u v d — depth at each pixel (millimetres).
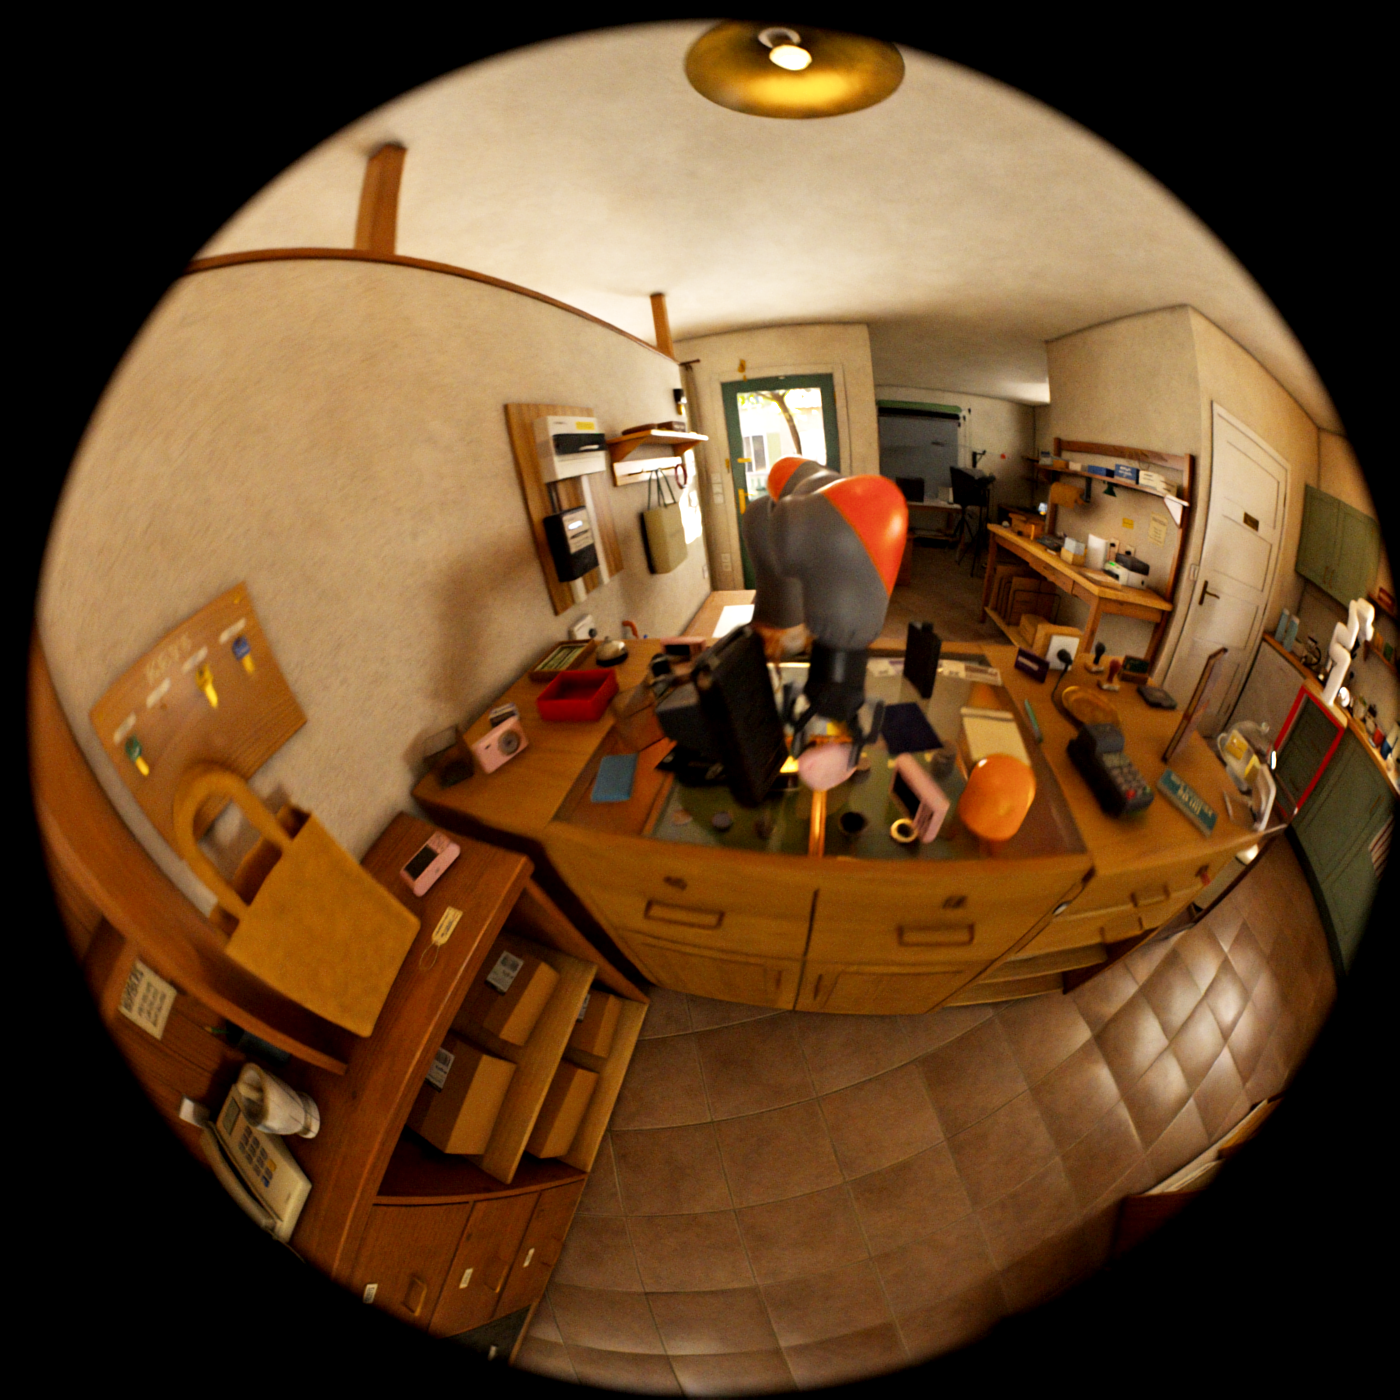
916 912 462
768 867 454
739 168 435
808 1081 775
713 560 3623
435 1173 209
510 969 646
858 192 507
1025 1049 646
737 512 3353
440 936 404
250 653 303
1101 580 1254
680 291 1510
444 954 383
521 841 597
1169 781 368
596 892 635
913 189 402
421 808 679
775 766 543
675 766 611
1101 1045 514
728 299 1690
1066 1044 589
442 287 409
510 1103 456
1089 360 1081
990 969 567
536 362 820
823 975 668
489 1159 332
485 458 757
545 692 791
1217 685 1112
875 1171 488
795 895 486
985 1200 275
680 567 2177
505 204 410
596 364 1109
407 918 394
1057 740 531
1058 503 1906
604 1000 886
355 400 374
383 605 573
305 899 246
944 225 577
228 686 267
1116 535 1494
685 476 2000
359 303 254
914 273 1099
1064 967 601
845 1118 654
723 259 1153
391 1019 288
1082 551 1486
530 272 936
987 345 1939
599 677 838
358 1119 150
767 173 459
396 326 368
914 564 4451
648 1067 856
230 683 271
